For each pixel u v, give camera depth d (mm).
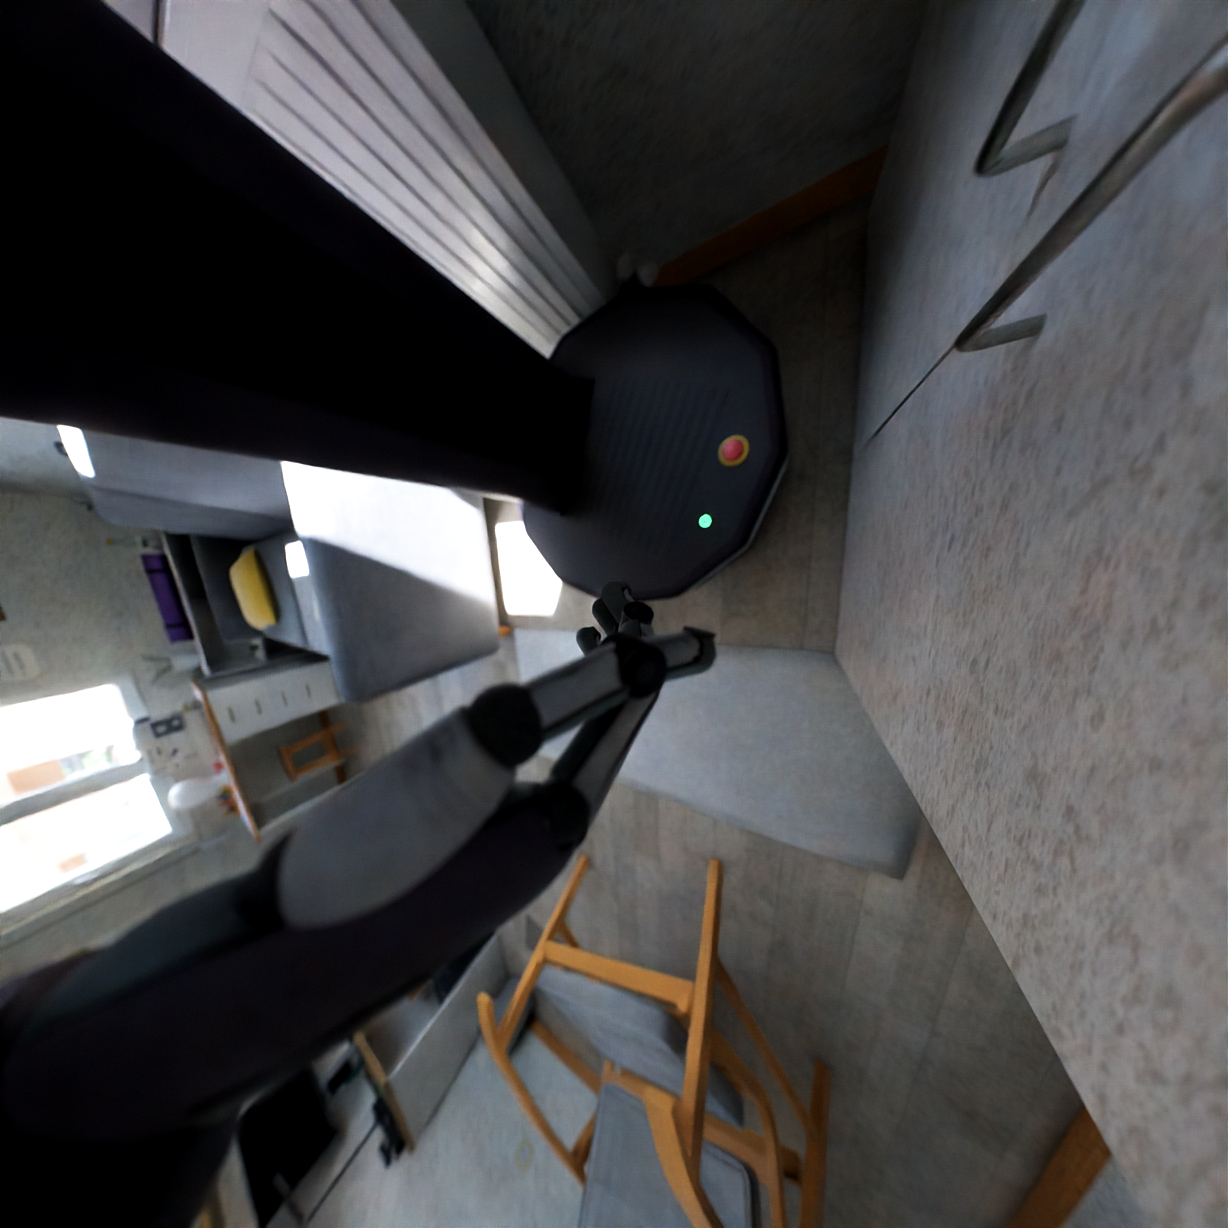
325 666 2356
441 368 375
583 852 1308
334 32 253
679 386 516
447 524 958
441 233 435
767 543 713
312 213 242
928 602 263
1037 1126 656
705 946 769
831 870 788
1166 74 99
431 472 424
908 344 320
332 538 702
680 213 543
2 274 160
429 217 410
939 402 256
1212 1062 79
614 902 1275
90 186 169
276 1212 1263
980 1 199
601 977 839
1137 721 106
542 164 410
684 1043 671
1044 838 139
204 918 52
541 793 79
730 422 490
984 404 198
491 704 71
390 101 298
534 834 70
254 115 296
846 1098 902
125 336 199
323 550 689
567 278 523
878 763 682
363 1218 1315
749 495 499
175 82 176
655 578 615
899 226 348
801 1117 746
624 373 559
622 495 612
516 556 1139
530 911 1667
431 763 64
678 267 647
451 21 285
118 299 192
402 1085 1429
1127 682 110
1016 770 158
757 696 793
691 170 478
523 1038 1882
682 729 928
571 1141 1502
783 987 937
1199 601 91
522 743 71
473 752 66
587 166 465
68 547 1725
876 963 775
